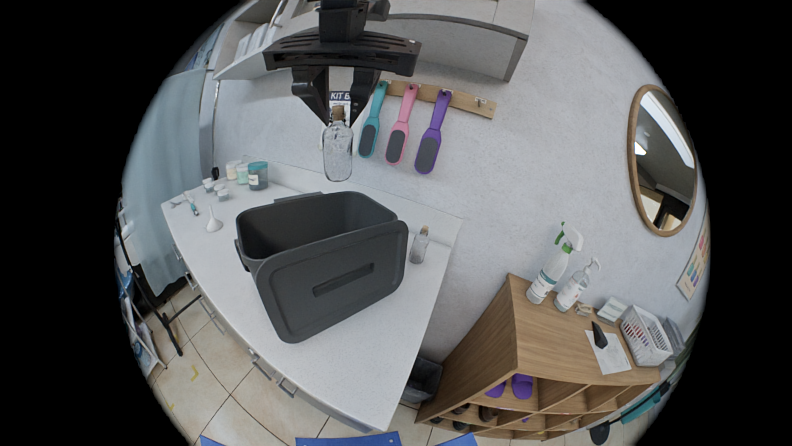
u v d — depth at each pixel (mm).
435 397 722
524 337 375
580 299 562
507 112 405
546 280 446
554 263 546
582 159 382
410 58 111
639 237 377
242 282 300
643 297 435
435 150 473
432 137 462
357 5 70
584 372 290
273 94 550
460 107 428
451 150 505
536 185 469
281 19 183
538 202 487
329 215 401
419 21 192
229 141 751
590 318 472
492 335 522
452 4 144
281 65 103
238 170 616
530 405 441
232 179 674
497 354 432
